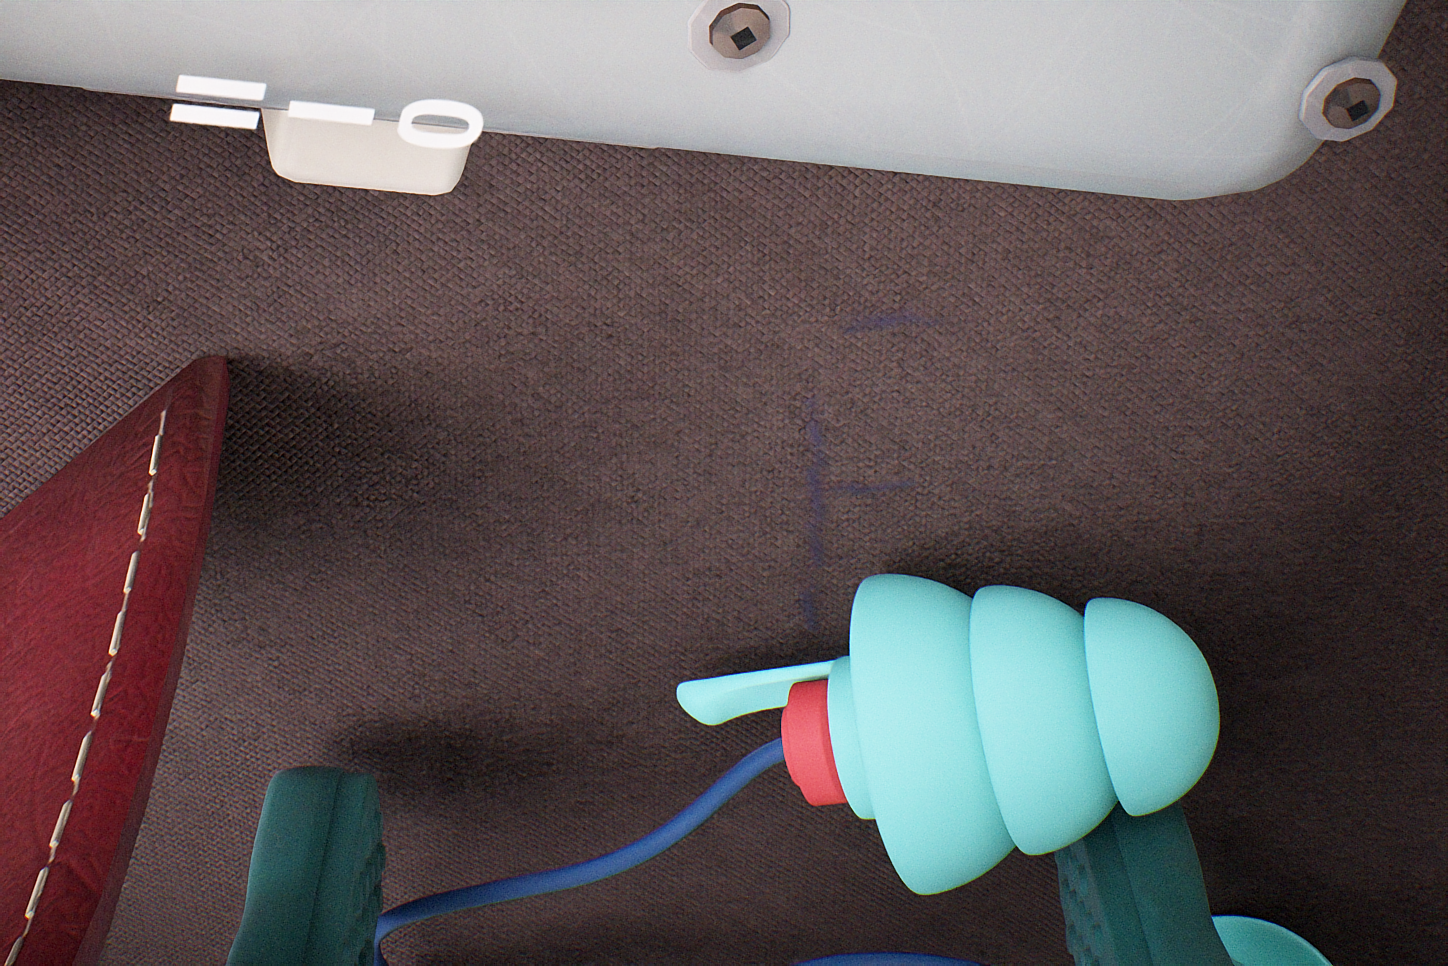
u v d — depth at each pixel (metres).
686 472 0.237
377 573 0.246
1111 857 0.233
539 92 0.149
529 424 0.233
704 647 0.254
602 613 0.250
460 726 0.261
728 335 0.226
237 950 0.228
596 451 0.235
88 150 0.211
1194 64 0.155
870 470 0.237
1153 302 0.224
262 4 0.140
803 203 0.216
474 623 0.251
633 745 0.264
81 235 0.217
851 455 0.236
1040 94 0.154
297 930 0.229
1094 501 0.241
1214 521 0.243
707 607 0.250
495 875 0.279
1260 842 0.277
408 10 0.142
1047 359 0.228
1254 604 0.251
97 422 0.232
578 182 0.214
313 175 0.162
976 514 0.242
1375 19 0.157
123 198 0.214
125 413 0.231
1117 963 0.219
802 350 0.227
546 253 0.219
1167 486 0.240
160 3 0.139
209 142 0.210
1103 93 0.155
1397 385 0.231
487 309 0.223
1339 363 0.229
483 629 0.251
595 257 0.219
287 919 0.230
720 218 0.217
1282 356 0.229
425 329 0.225
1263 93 0.157
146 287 0.221
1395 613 0.252
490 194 0.215
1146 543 0.245
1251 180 0.164
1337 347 0.228
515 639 0.253
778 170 0.213
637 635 0.252
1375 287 0.223
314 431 0.233
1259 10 0.153
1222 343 0.227
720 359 0.228
